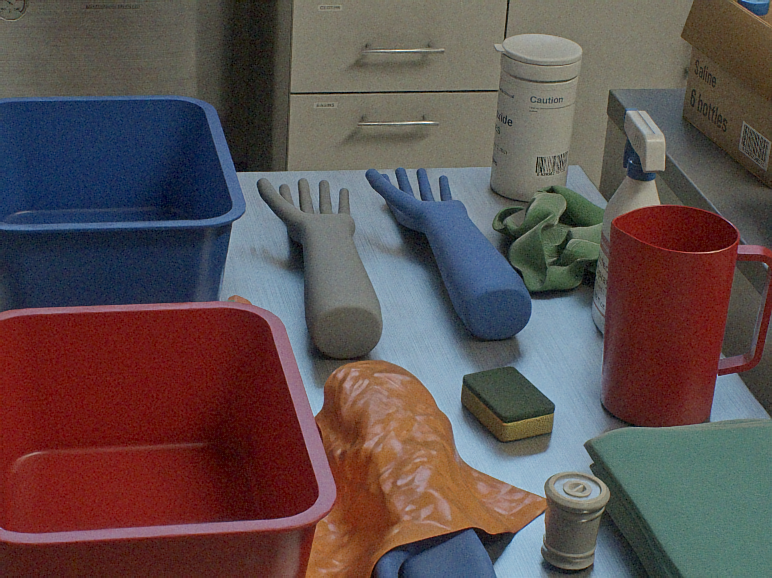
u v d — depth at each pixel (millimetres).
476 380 1886
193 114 2249
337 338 1958
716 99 2319
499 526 1662
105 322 1726
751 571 1549
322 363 1966
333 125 3641
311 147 3653
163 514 1676
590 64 3692
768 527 1614
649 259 1799
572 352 2024
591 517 1607
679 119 2409
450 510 1596
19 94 3586
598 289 2068
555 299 2143
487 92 3677
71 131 2241
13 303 1946
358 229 2291
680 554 1572
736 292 2089
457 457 1763
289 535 1432
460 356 2000
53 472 1730
